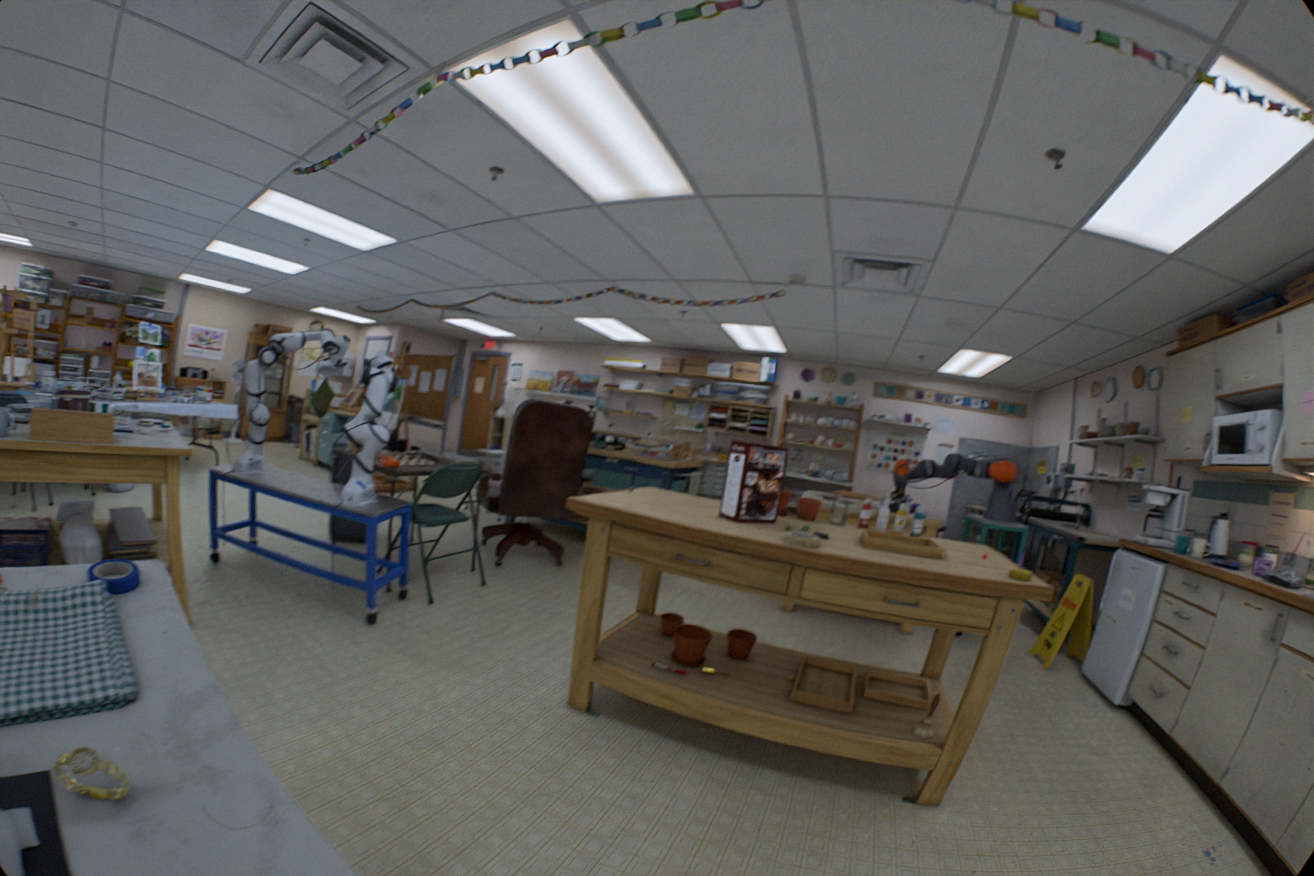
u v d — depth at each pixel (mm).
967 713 1005
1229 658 621
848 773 1235
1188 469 1525
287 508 3034
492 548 3394
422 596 2249
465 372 8025
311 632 1533
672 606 2822
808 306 3446
